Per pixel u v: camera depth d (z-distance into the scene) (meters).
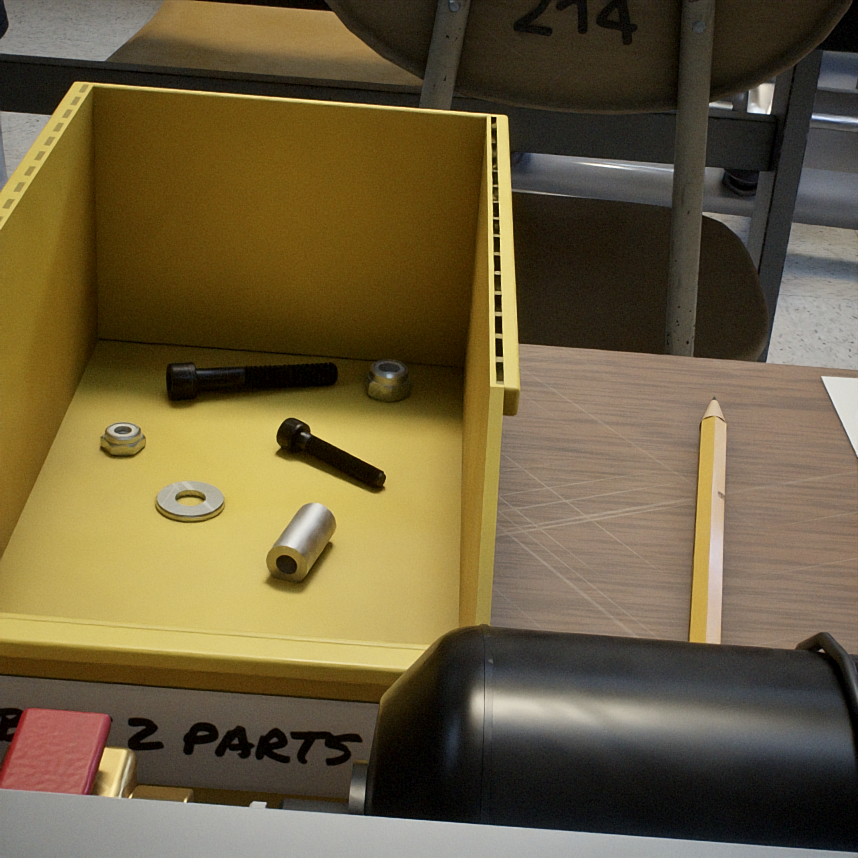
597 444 0.446
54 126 0.408
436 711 0.215
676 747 0.211
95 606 0.362
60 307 0.417
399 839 0.126
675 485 0.430
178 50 1.837
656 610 0.381
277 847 0.125
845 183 2.396
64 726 0.227
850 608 0.387
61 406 0.427
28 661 0.296
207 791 0.308
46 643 0.287
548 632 0.234
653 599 0.385
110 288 0.463
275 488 0.409
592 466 0.435
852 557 0.406
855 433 0.460
